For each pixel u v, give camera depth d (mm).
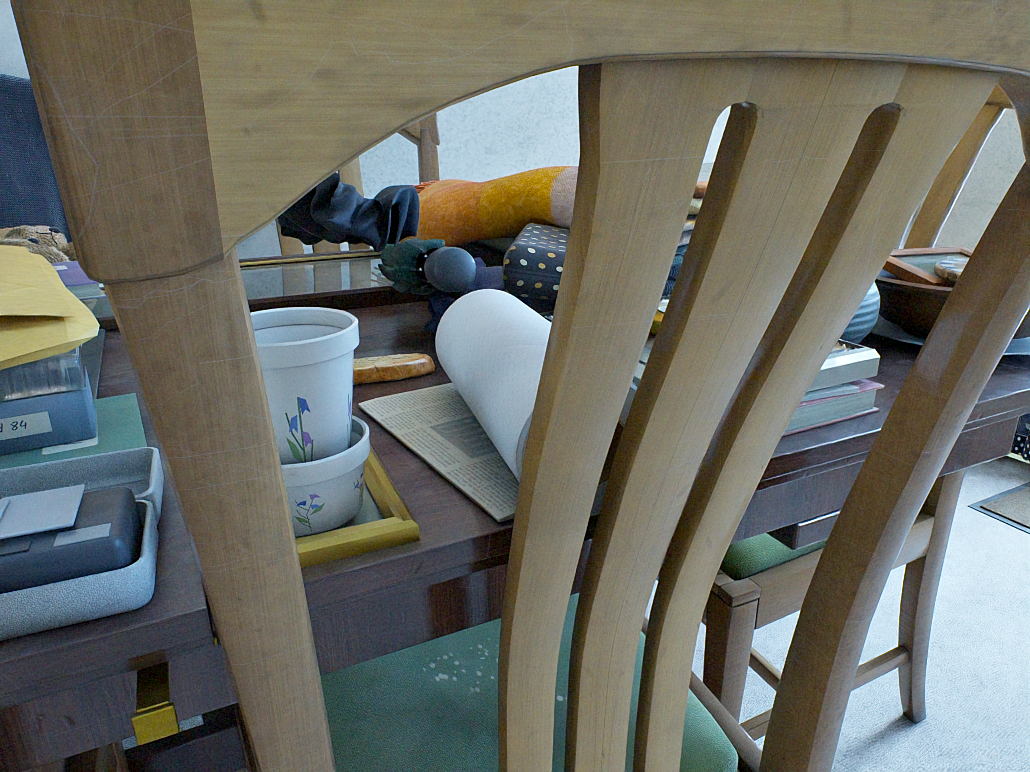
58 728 387
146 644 327
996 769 1128
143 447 448
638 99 211
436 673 689
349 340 358
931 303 673
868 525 467
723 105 225
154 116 164
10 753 379
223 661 418
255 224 185
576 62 191
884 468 452
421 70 177
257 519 246
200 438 220
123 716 401
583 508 347
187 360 205
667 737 504
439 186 1077
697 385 320
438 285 598
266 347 333
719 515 408
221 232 184
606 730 471
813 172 260
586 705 453
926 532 1023
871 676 1097
